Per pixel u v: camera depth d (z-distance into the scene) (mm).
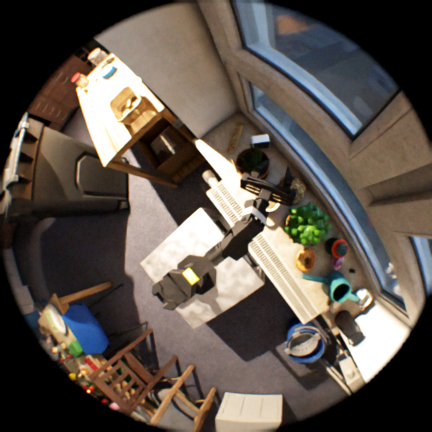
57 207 921
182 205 1553
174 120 850
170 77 445
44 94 1249
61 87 1390
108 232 1727
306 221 557
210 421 1483
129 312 1677
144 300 1632
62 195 951
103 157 791
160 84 449
